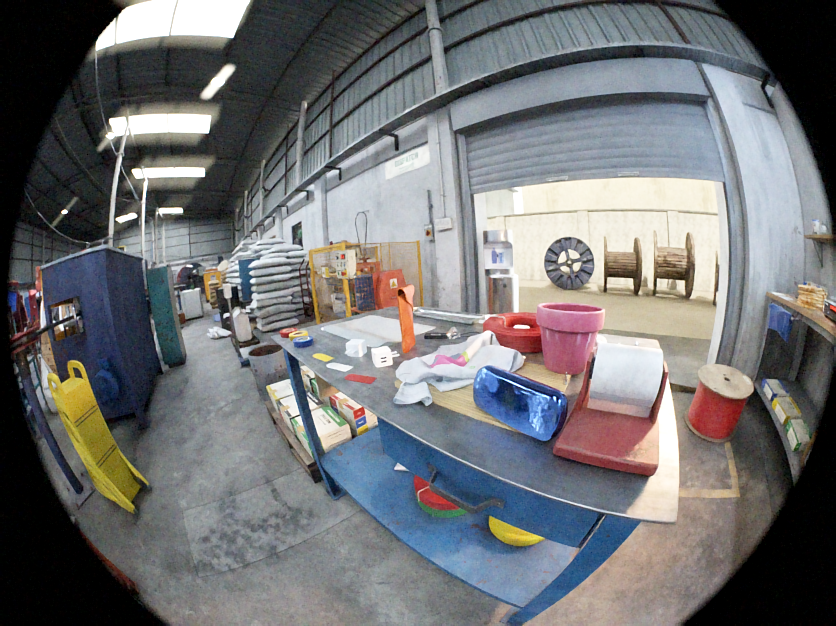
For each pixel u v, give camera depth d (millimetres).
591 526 190
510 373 340
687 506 419
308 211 5196
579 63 1246
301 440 1116
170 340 2203
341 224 4277
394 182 3222
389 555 646
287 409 1278
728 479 350
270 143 7169
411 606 413
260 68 3404
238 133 5896
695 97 690
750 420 529
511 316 736
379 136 3025
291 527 719
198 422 1329
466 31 2183
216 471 928
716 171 835
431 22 2200
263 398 1747
